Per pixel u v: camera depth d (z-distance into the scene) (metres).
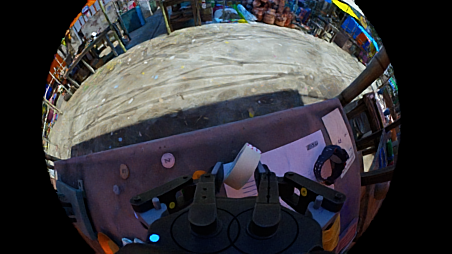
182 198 0.085
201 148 0.167
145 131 1.044
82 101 1.264
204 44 1.566
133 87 1.269
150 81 1.290
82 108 1.191
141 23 2.247
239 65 1.368
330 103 0.203
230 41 1.602
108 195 0.123
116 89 1.282
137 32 2.157
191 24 1.953
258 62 1.406
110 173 0.141
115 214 0.109
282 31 1.955
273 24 2.105
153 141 0.170
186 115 1.109
